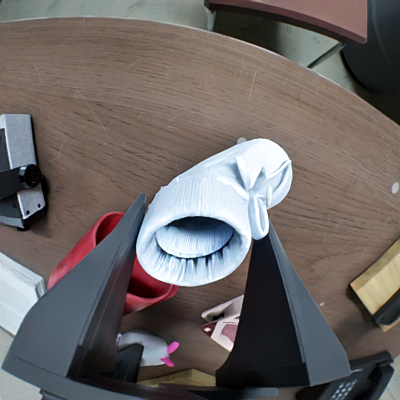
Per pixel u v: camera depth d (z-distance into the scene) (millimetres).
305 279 189
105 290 55
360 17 266
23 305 236
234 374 80
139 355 185
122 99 150
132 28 130
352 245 172
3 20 697
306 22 305
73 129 161
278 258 77
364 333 224
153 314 226
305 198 162
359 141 140
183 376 267
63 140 165
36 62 142
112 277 61
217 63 135
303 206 164
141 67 141
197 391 64
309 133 144
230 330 213
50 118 160
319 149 147
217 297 206
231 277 195
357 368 237
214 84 141
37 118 161
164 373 293
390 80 498
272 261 79
